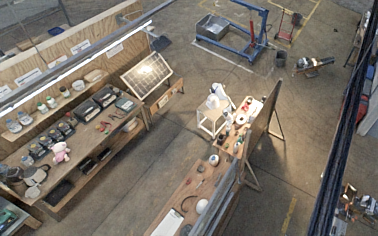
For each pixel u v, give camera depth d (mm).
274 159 4507
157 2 6656
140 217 3467
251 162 4368
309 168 4554
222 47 5908
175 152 4168
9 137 2774
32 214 3215
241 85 5462
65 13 4978
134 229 3363
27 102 2895
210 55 5836
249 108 4293
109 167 3785
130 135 3969
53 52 2938
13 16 4236
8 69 2588
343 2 8945
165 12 6465
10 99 2094
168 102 4756
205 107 4207
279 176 4322
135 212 3491
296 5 8288
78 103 3542
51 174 2924
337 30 7874
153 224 2815
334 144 2049
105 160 3645
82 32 3170
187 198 3068
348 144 2092
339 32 7825
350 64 6634
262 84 5627
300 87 5848
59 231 3169
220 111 4226
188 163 4101
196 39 6001
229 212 3278
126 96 3814
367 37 3257
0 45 4703
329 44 7270
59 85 3172
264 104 3474
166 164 4009
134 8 3781
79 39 3171
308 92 5804
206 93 5102
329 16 8330
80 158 3107
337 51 7137
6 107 2073
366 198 3963
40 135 3171
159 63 4401
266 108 3799
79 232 3209
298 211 4017
